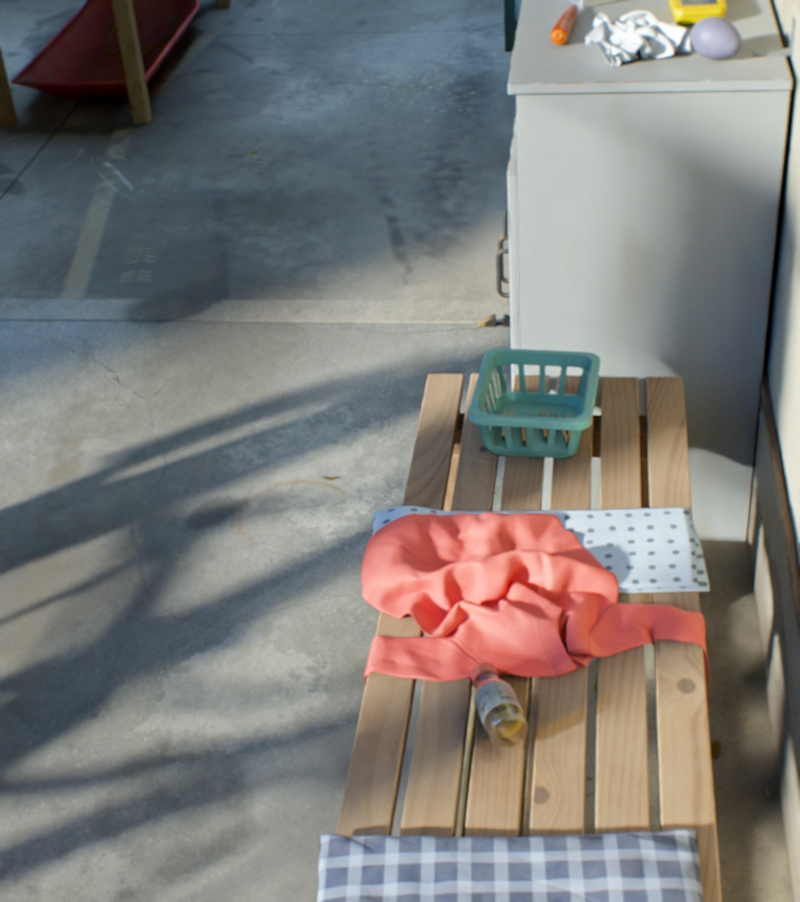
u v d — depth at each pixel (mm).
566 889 1351
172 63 4709
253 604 2410
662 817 1453
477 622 1689
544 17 2270
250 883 1930
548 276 2216
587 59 2099
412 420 2847
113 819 2038
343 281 3357
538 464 1977
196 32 4960
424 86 4387
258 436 2834
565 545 1806
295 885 1923
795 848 1830
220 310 3277
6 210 3816
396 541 1795
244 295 3330
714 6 2169
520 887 1358
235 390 2984
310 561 2496
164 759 2128
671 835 1404
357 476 2700
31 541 2595
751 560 2400
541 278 2220
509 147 3953
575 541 1814
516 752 1538
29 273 3496
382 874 1384
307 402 2927
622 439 2015
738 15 2219
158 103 4410
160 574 2493
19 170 4038
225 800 2054
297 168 3926
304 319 3217
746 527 2448
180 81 4561
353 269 3405
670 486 1916
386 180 3821
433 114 4191
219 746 2143
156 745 2153
